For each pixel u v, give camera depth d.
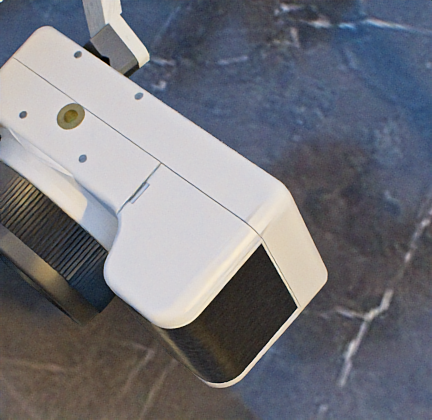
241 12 0.572
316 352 0.513
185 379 0.505
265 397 0.505
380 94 0.561
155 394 0.502
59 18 0.564
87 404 0.498
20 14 0.563
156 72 0.557
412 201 0.542
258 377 0.508
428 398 0.509
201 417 0.500
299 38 0.569
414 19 0.577
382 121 0.556
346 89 0.561
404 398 0.509
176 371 0.506
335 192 0.541
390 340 0.518
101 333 0.510
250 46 0.566
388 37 0.572
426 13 0.579
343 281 0.526
